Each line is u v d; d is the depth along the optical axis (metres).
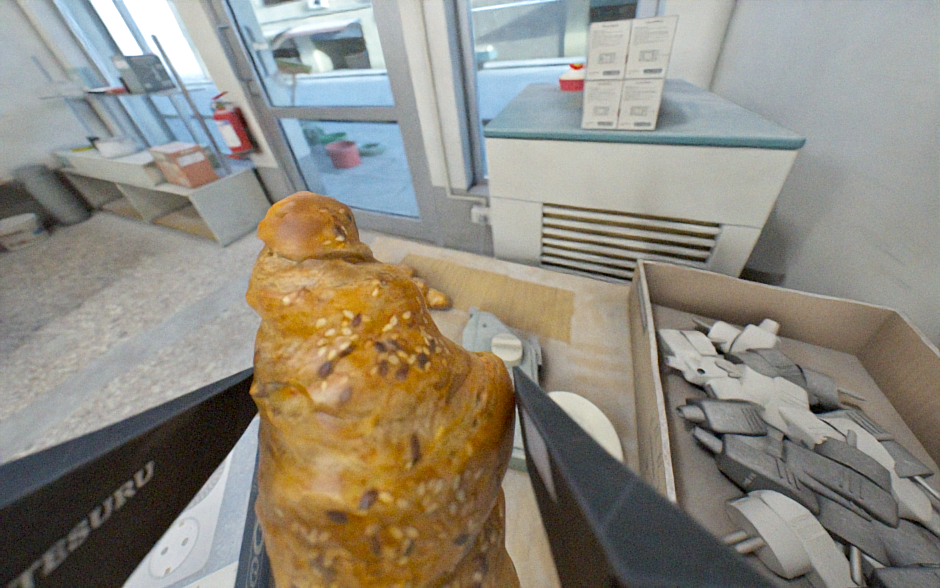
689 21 0.736
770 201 0.376
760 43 0.581
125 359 1.066
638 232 0.465
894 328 0.276
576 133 0.424
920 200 0.297
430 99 1.118
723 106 0.473
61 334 1.196
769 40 0.554
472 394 0.073
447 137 1.173
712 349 0.301
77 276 1.536
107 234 1.914
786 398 0.255
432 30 0.987
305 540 0.057
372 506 0.056
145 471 0.058
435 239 1.506
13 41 1.906
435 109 1.118
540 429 0.057
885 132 0.335
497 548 0.069
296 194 0.096
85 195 2.208
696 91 0.590
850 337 0.305
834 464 0.211
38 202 2.038
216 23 1.344
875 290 0.334
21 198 1.974
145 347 1.105
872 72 0.355
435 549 0.056
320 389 0.066
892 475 0.212
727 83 0.697
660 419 0.218
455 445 0.063
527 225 0.540
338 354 0.069
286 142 1.617
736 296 0.335
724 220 0.408
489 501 0.063
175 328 1.174
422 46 1.028
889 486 0.200
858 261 0.355
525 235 0.554
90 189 2.229
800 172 0.455
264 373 0.071
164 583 0.185
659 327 0.359
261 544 0.215
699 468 0.243
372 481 0.058
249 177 1.766
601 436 0.248
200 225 1.855
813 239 0.422
